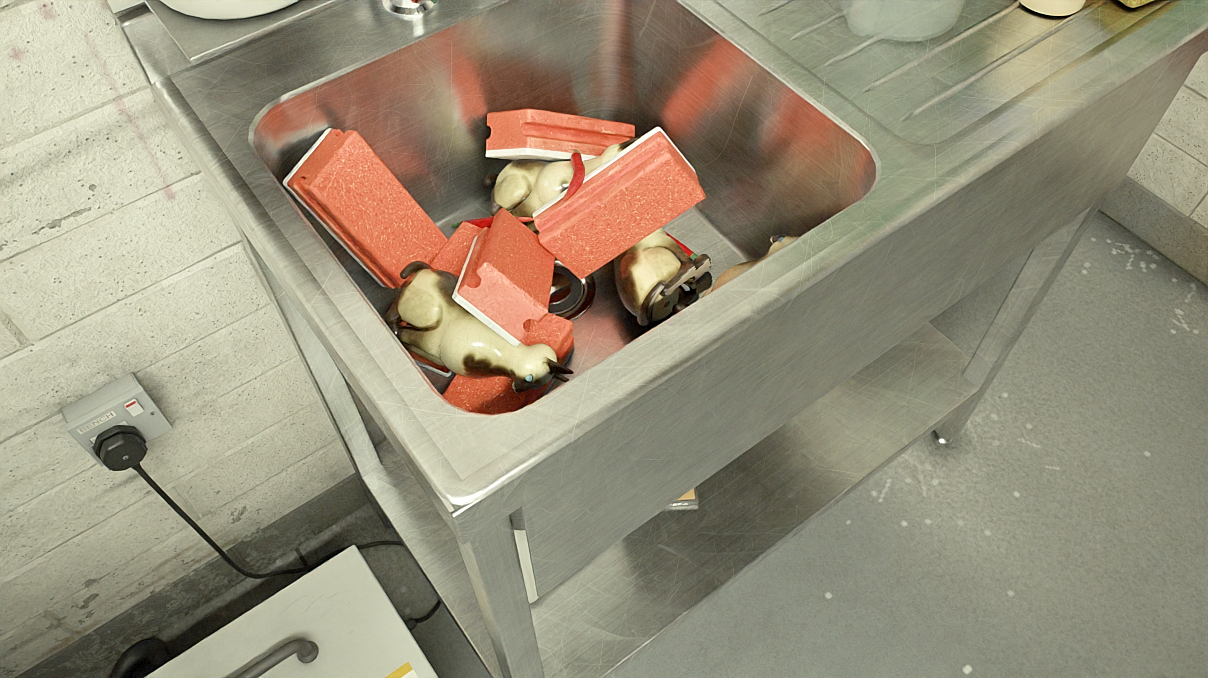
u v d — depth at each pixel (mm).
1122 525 1532
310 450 1360
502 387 843
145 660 1420
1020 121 779
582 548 781
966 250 877
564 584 1276
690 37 892
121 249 935
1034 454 1608
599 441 640
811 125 811
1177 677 1393
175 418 1144
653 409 660
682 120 968
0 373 946
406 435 611
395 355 649
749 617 1450
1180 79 929
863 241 703
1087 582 1477
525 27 917
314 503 1461
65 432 1051
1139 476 1582
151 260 966
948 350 1492
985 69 823
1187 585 1473
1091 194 1016
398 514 1338
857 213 722
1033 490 1569
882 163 753
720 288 681
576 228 877
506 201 957
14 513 1088
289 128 827
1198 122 1661
